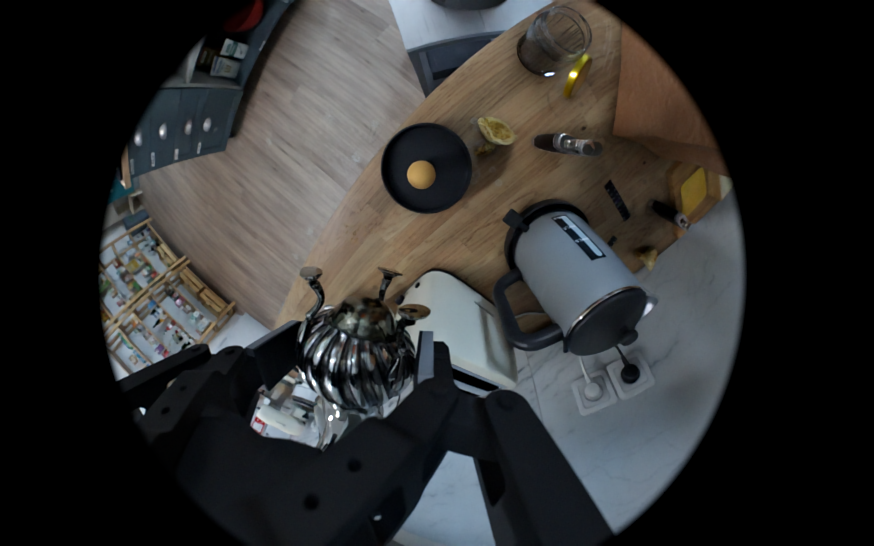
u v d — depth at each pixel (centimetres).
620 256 32.4
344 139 97.6
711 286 15.5
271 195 121.7
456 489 32.8
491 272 39.4
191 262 185.7
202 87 38.8
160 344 112.2
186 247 167.9
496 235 34.4
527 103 20.4
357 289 46.5
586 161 23.5
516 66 17.2
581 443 23.4
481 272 39.7
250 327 224.7
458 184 24.9
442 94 21.5
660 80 7.2
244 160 103.5
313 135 95.7
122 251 99.8
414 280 42.9
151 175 98.8
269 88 73.5
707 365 11.6
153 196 117.4
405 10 20.9
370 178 30.4
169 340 137.2
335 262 42.1
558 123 21.1
